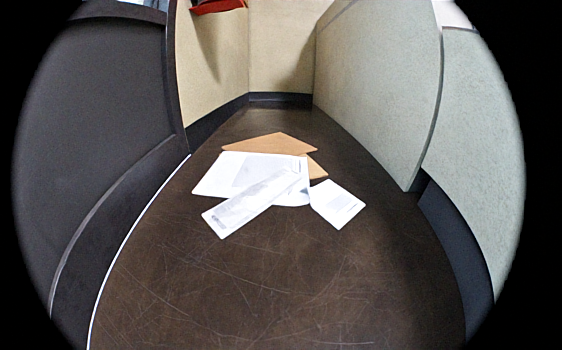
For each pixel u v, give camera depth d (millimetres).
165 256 223
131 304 134
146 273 189
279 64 1373
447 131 188
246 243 261
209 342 123
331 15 671
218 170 441
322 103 1230
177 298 168
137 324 111
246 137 658
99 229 166
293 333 140
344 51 664
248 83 1510
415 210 305
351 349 106
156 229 268
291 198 354
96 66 110
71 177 116
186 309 157
